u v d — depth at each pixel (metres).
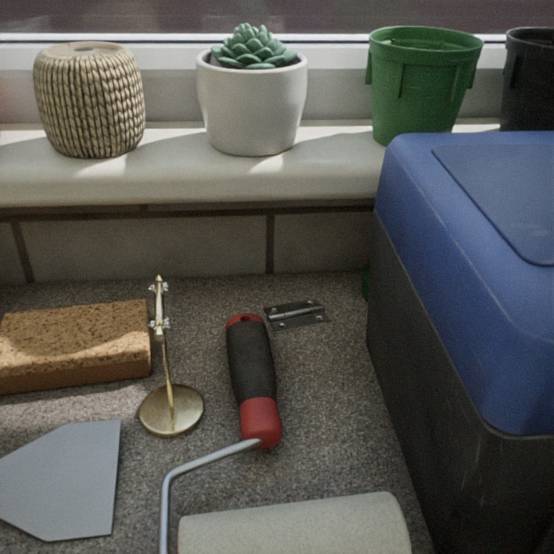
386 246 0.358
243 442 0.340
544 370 0.205
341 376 0.419
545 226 0.251
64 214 0.483
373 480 0.344
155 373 0.418
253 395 0.365
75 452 0.347
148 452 0.358
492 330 0.220
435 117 0.410
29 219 0.483
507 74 0.437
